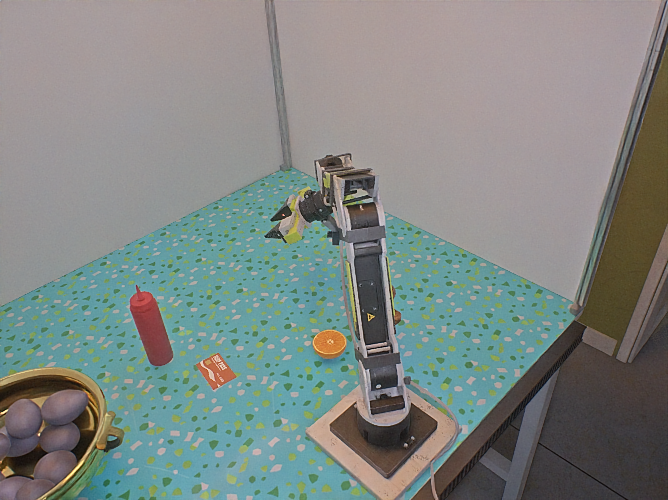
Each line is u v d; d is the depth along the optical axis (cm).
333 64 147.6
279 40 159.1
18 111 120.2
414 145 140.0
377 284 94.0
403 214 155.3
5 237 129.2
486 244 138.0
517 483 166.5
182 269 143.4
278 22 155.8
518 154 119.3
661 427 202.8
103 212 144.4
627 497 182.6
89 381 100.1
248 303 131.8
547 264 127.3
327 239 151.0
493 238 135.4
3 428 98.1
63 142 129.8
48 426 98.3
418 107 133.3
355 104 148.6
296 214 119.0
